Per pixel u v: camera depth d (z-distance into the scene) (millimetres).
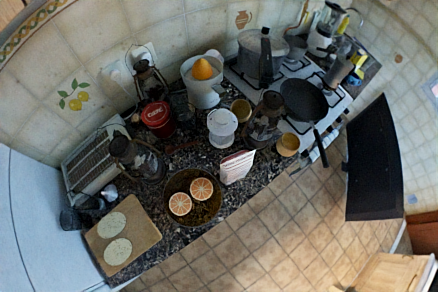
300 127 623
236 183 539
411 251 1059
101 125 600
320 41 694
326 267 1165
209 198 522
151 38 443
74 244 398
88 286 325
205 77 505
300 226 1314
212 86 511
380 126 1020
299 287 1116
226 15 521
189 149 577
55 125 413
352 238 1244
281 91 613
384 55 824
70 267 312
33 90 257
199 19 480
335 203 1377
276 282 1147
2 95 159
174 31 472
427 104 622
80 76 370
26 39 135
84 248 435
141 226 470
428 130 708
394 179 776
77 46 286
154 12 362
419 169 950
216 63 537
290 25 765
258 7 546
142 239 456
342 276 1112
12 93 191
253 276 1174
